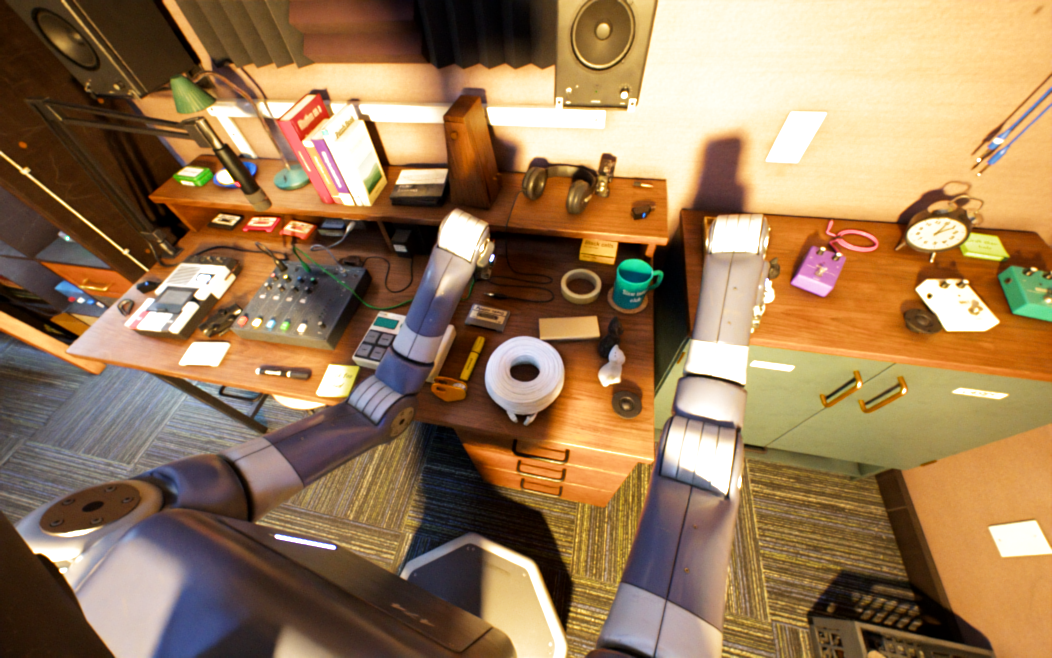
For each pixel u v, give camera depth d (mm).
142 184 1162
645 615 287
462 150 840
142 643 214
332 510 1399
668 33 743
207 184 1130
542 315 931
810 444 1128
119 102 1081
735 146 888
